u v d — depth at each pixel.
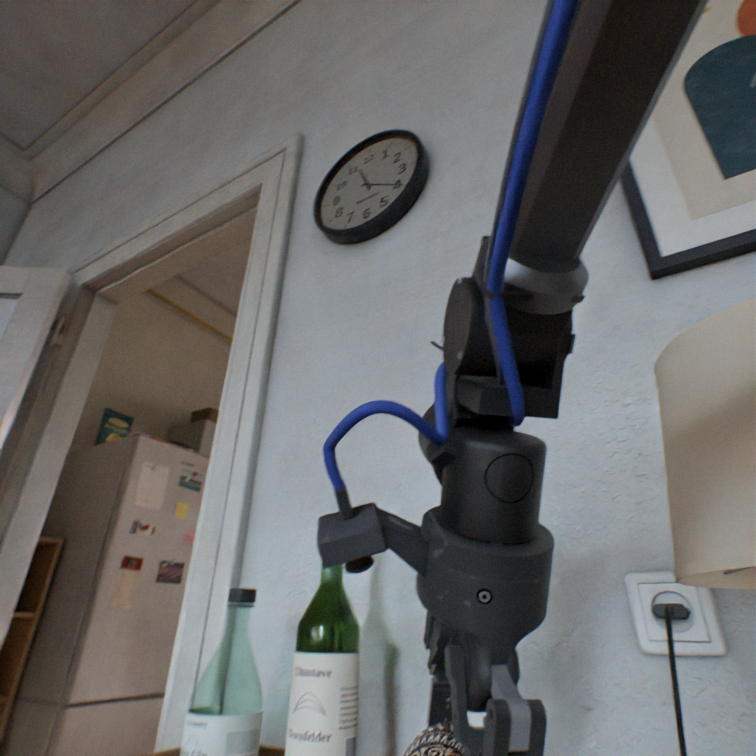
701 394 0.400
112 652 2.012
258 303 1.153
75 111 2.499
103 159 2.460
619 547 0.574
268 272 1.175
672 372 0.443
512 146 0.182
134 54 2.254
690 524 0.383
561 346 0.255
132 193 2.011
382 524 0.261
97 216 2.128
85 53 2.254
